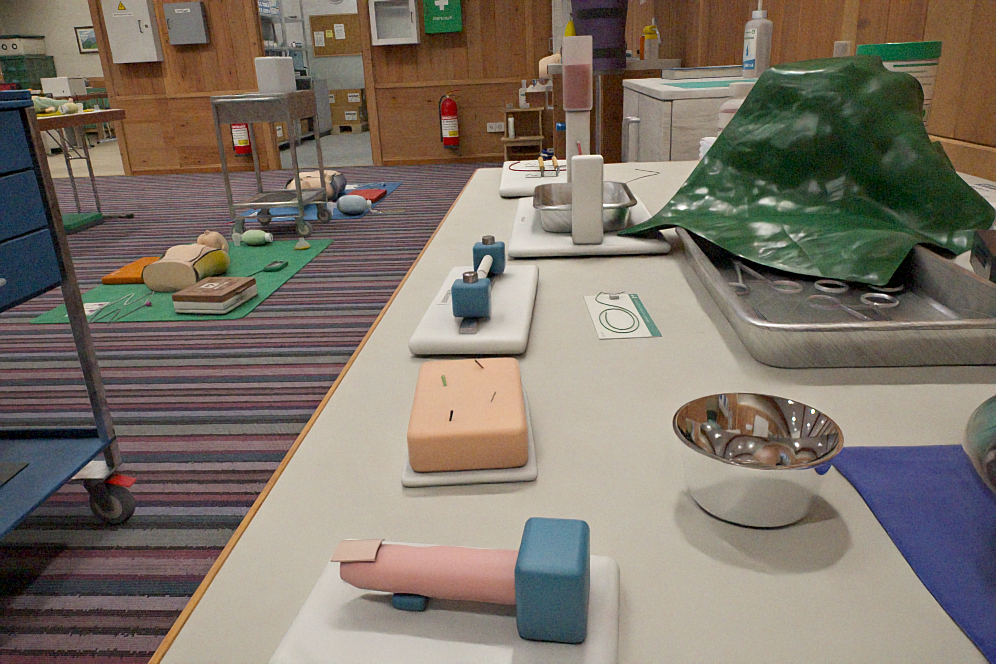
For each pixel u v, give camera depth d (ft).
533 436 1.278
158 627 4.358
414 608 0.815
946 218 2.316
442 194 18.385
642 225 2.434
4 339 9.434
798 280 2.049
